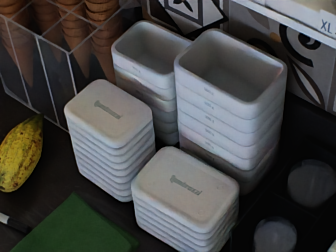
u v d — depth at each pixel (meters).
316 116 1.311
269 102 1.215
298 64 1.280
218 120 1.255
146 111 1.318
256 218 1.318
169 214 1.258
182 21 1.420
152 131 1.347
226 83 1.304
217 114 1.244
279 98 1.247
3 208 1.433
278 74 1.241
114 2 1.375
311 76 1.278
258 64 1.265
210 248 1.284
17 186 1.420
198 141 1.346
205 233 1.248
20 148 1.426
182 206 1.263
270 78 1.262
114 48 1.366
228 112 1.217
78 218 1.393
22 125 1.476
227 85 1.301
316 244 1.327
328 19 0.820
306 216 1.284
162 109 1.383
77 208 1.410
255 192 1.425
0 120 1.583
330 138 1.326
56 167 1.492
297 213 1.297
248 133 1.232
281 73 1.216
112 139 1.281
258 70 1.271
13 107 1.605
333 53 1.202
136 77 1.363
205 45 1.296
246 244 1.345
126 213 1.411
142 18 1.499
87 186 1.457
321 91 1.287
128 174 1.364
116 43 1.374
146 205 1.295
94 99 1.346
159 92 1.347
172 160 1.328
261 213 1.330
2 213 1.426
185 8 1.386
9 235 1.392
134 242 1.360
